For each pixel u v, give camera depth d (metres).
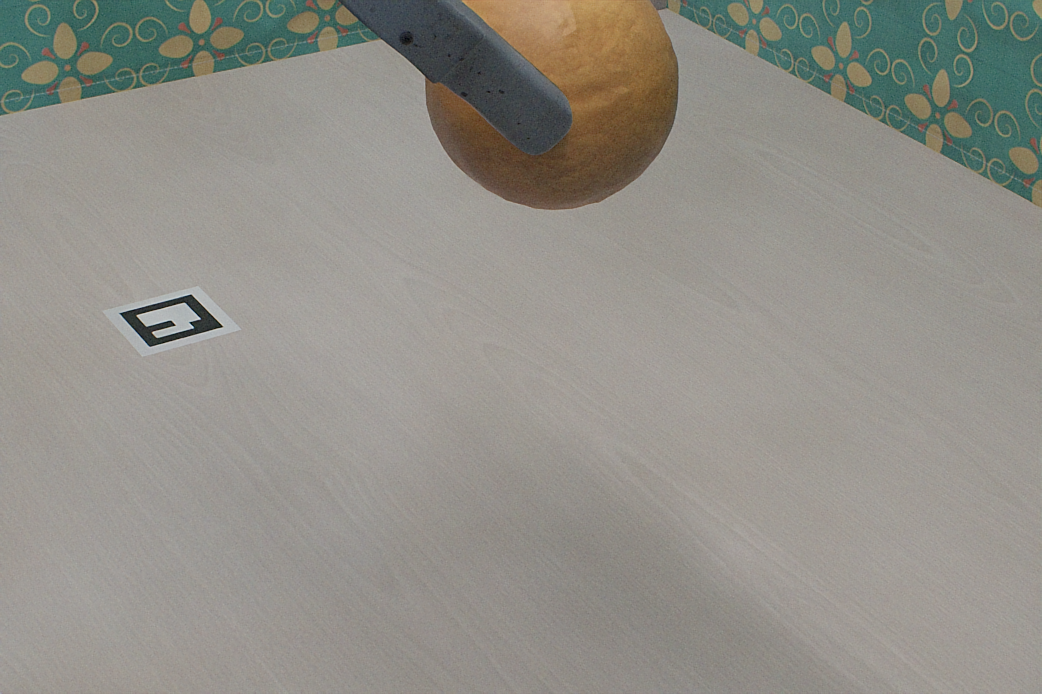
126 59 1.045
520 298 0.859
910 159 0.995
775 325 0.842
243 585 0.675
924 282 0.879
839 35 1.047
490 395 0.787
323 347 0.818
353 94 1.055
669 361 0.814
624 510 0.719
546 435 0.762
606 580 0.681
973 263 0.896
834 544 0.703
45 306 0.844
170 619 0.658
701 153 0.997
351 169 0.971
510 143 0.514
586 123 0.509
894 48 1.012
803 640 0.655
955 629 0.661
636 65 0.513
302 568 0.684
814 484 0.736
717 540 0.703
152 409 0.773
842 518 0.717
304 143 0.998
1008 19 0.936
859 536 0.707
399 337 0.827
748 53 1.118
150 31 1.045
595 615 0.664
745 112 1.044
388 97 1.052
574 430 0.766
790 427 0.771
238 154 0.984
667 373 0.805
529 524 0.710
